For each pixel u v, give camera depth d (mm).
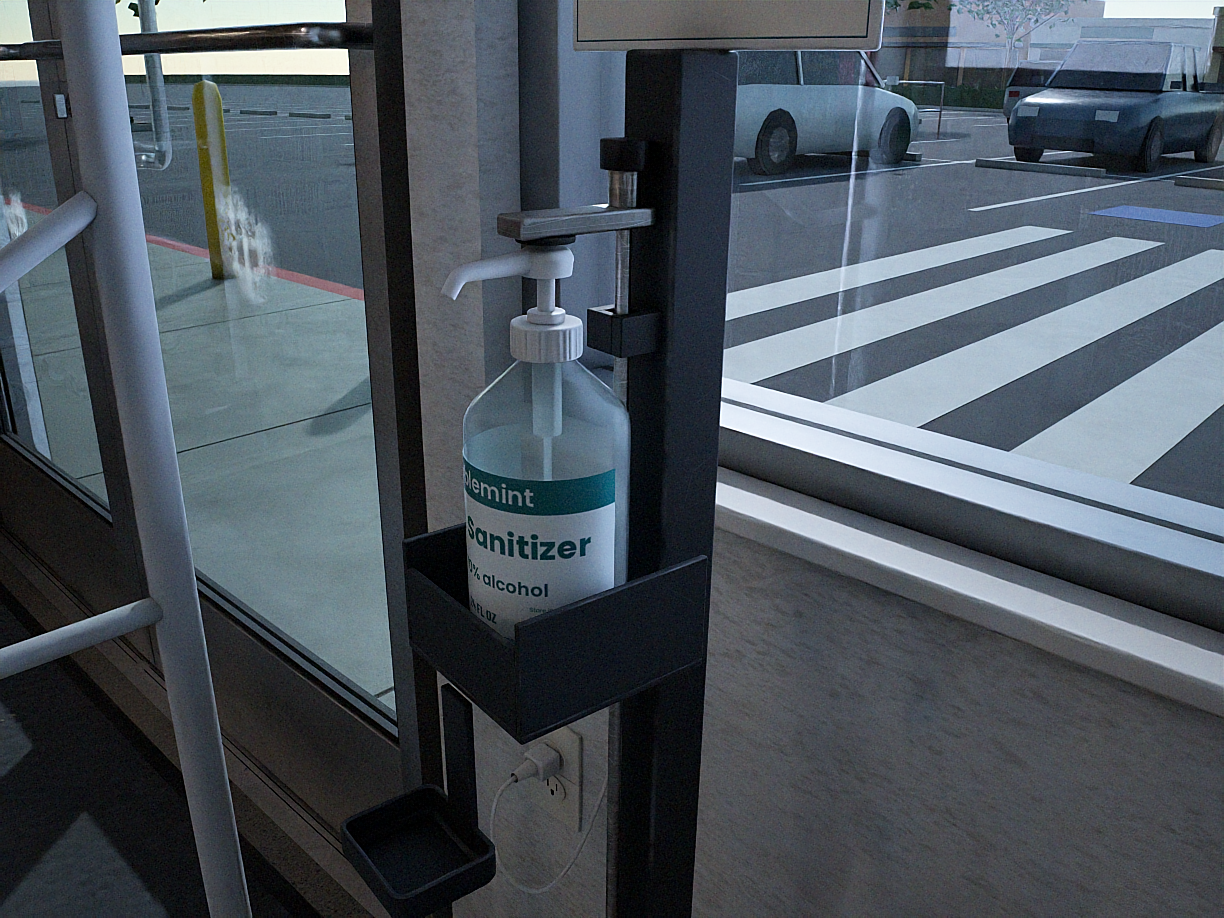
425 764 1197
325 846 1492
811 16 428
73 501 2027
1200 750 548
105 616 795
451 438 968
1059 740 607
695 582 512
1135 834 587
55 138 1603
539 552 472
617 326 488
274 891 1408
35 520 2278
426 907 488
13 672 745
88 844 1479
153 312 751
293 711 1508
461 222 876
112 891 1394
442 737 1129
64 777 1619
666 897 641
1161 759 565
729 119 482
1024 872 647
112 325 736
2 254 672
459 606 491
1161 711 558
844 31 417
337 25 922
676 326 500
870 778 718
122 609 806
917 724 677
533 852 1059
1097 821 602
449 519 1006
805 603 719
